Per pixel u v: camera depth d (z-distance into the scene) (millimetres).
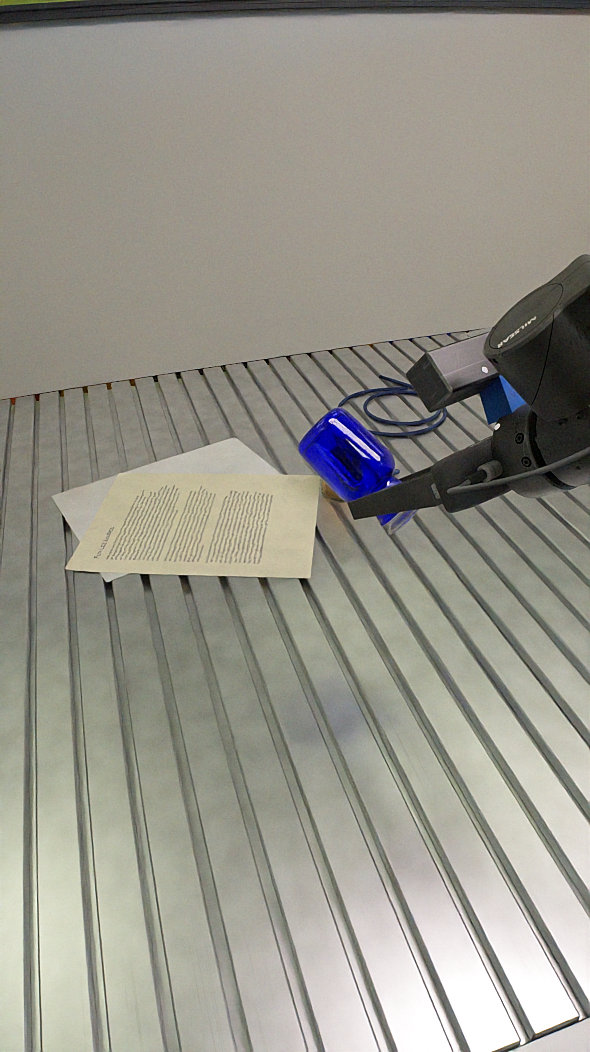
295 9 981
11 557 808
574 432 386
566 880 475
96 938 466
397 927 455
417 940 455
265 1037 403
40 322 1126
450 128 1140
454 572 776
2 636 699
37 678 651
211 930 461
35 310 1113
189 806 549
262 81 1023
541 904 462
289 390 1173
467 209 1227
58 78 946
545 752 573
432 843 516
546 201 1261
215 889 482
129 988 428
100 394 1177
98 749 582
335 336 1293
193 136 1039
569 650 657
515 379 373
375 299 1274
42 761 573
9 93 939
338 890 478
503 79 1118
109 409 1127
